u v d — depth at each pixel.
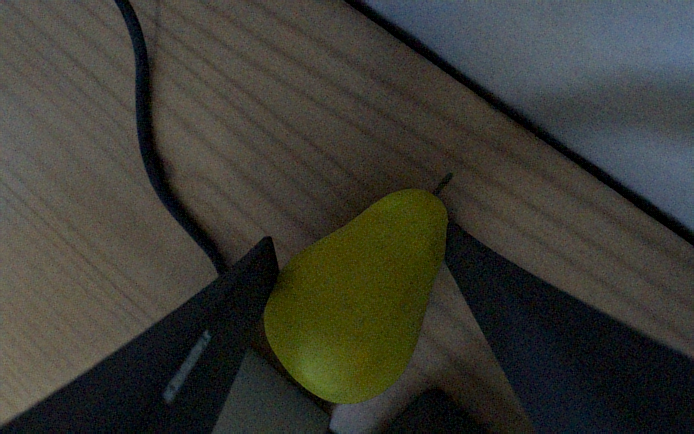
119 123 0.174
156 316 0.186
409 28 0.131
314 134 0.148
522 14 0.081
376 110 0.140
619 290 0.127
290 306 0.096
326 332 0.088
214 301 0.071
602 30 0.069
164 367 0.052
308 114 0.147
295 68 0.146
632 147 0.100
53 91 0.181
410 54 0.133
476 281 0.080
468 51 0.115
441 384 0.150
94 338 0.201
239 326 0.079
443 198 0.138
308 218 0.154
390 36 0.134
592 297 0.129
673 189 0.105
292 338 0.092
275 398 0.152
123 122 0.173
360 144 0.143
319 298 0.093
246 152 0.158
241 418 0.132
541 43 0.086
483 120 0.130
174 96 0.163
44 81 0.182
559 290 0.061
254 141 0.156
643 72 0.072
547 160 0.126
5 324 0.219
